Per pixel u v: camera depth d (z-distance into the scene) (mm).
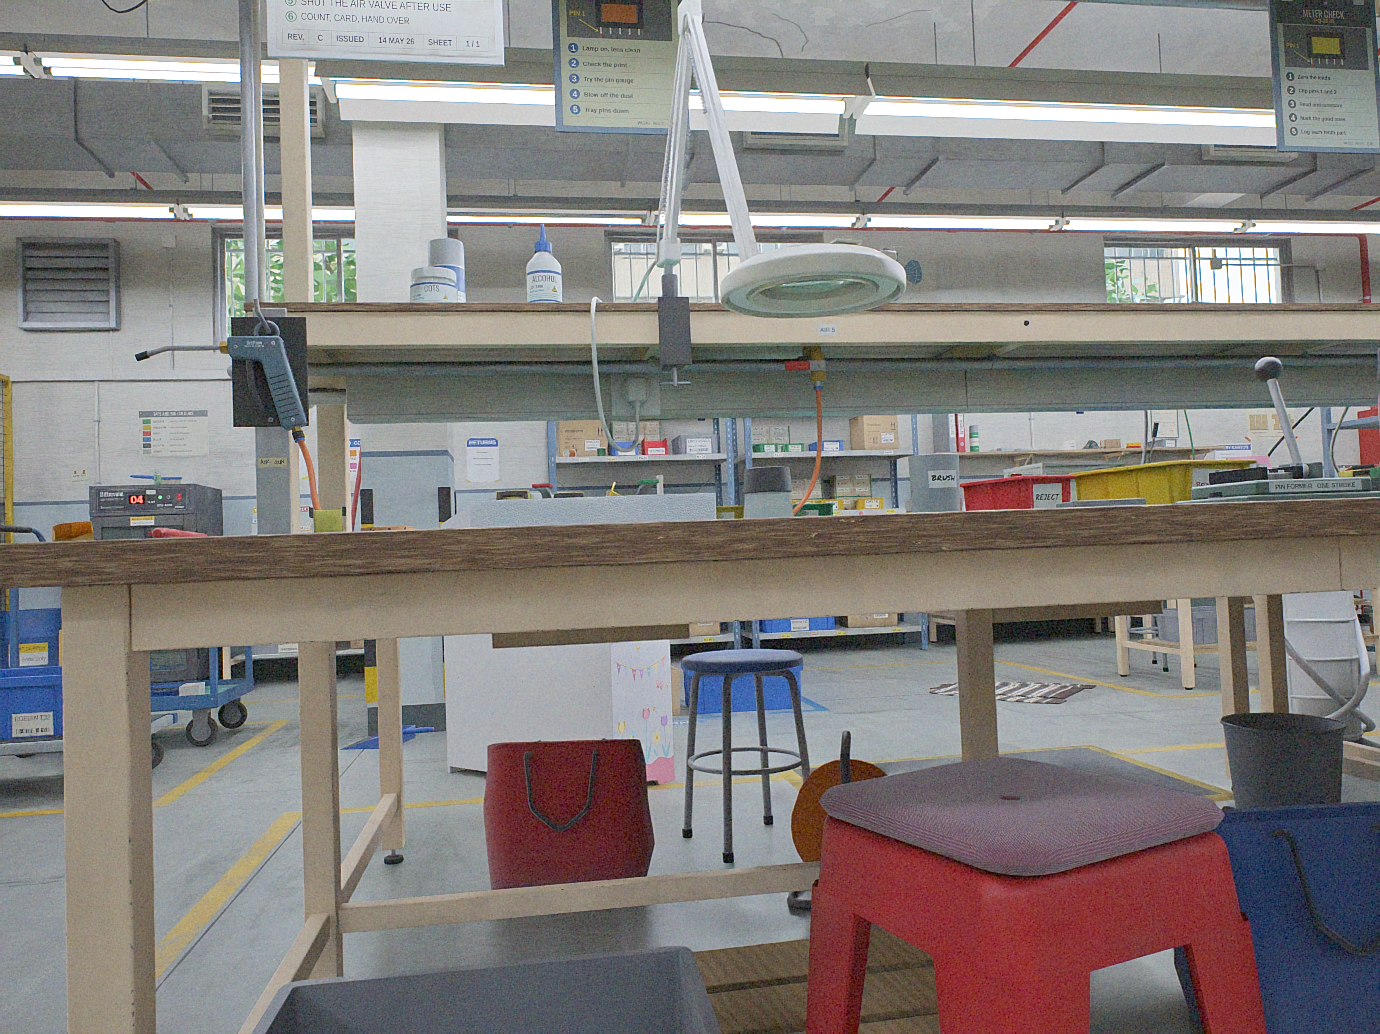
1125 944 797
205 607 823
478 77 2100
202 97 4552
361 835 2040
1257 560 973
